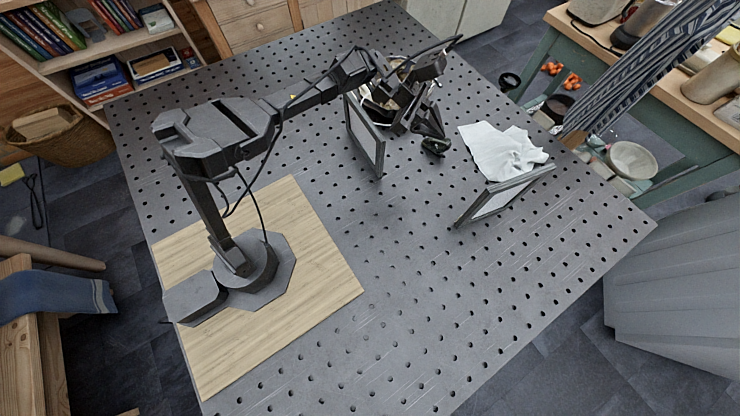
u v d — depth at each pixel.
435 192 0.782
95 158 1.816
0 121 1.610
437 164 0.824
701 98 0.930
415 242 0.716
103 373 1.316
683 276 1.138
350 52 0.416
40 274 1.120
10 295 1.038
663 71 0.804
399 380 0.582
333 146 0.847
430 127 0.523
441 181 0.798
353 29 1.101
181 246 0.688
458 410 1.275
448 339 0.618
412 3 1.792
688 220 1.189
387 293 0.671
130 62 1.673
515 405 1.287
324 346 0.608
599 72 1.153
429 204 0.765
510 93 1.570
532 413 1.274
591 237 0.730
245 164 0.813
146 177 0.788
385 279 0.673
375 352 0.604
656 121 1.070
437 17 2.009
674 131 1.039
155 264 0.680
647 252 1.334
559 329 1.433
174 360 1.344
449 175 0.808
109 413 1.249
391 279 0.674
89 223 1.646
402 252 0.704
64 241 1.595
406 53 1.042
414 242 0.716
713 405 1.299
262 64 1.003
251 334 0.604
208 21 1.320
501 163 0.801
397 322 0.632
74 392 1.281
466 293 0.662
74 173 1.795
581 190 0.792
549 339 1.411
